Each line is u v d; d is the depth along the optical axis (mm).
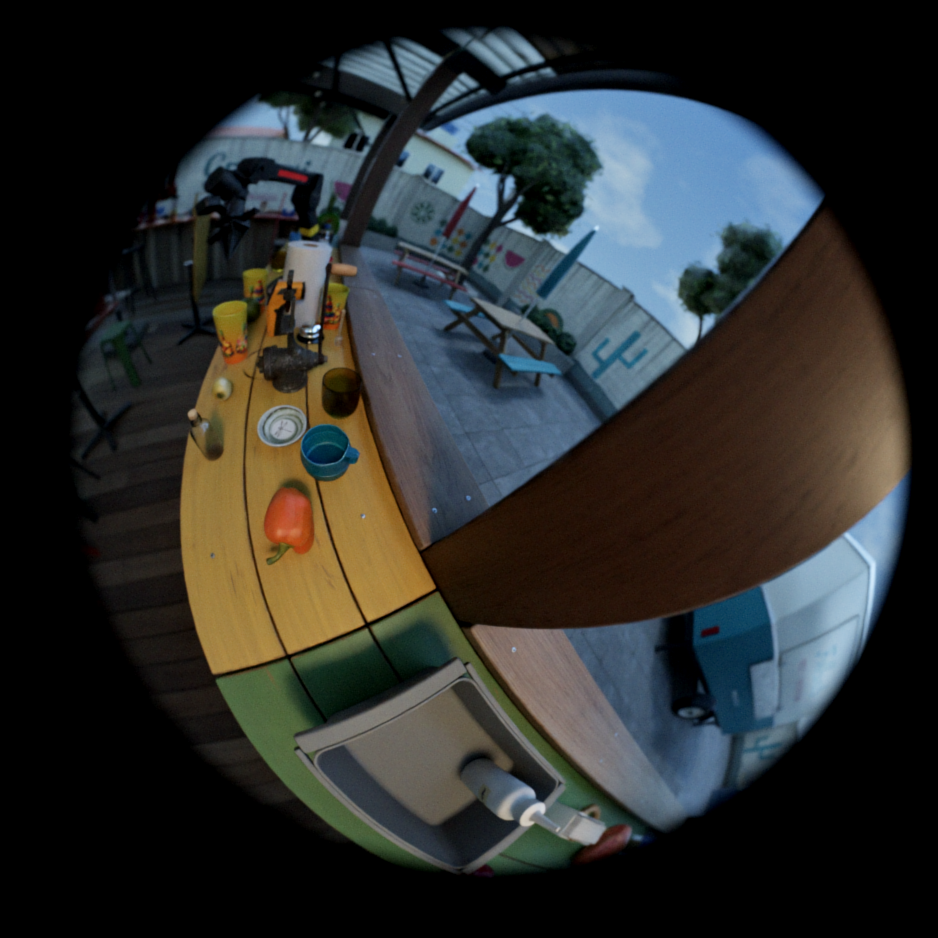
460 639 278
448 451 436
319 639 176
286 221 1120
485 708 163
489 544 203
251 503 211
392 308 2711
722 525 70
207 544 136
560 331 4743
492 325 4733
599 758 142
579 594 138
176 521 386
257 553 185
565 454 136
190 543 115
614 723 210
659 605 94
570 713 212
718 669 887
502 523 185
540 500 154
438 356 2561
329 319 470
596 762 134
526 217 4117
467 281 7305
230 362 261
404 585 291
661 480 94
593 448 121
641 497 103
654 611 96
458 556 250
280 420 295
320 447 330
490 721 162
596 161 2068
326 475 287
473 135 1801
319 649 167
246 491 213
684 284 3701
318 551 245
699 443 78
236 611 123
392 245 4851
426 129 905
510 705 228
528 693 221
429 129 883
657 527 97
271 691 89
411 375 506
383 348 506
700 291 3233
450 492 383
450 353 2770
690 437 81
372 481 360
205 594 102
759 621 729
